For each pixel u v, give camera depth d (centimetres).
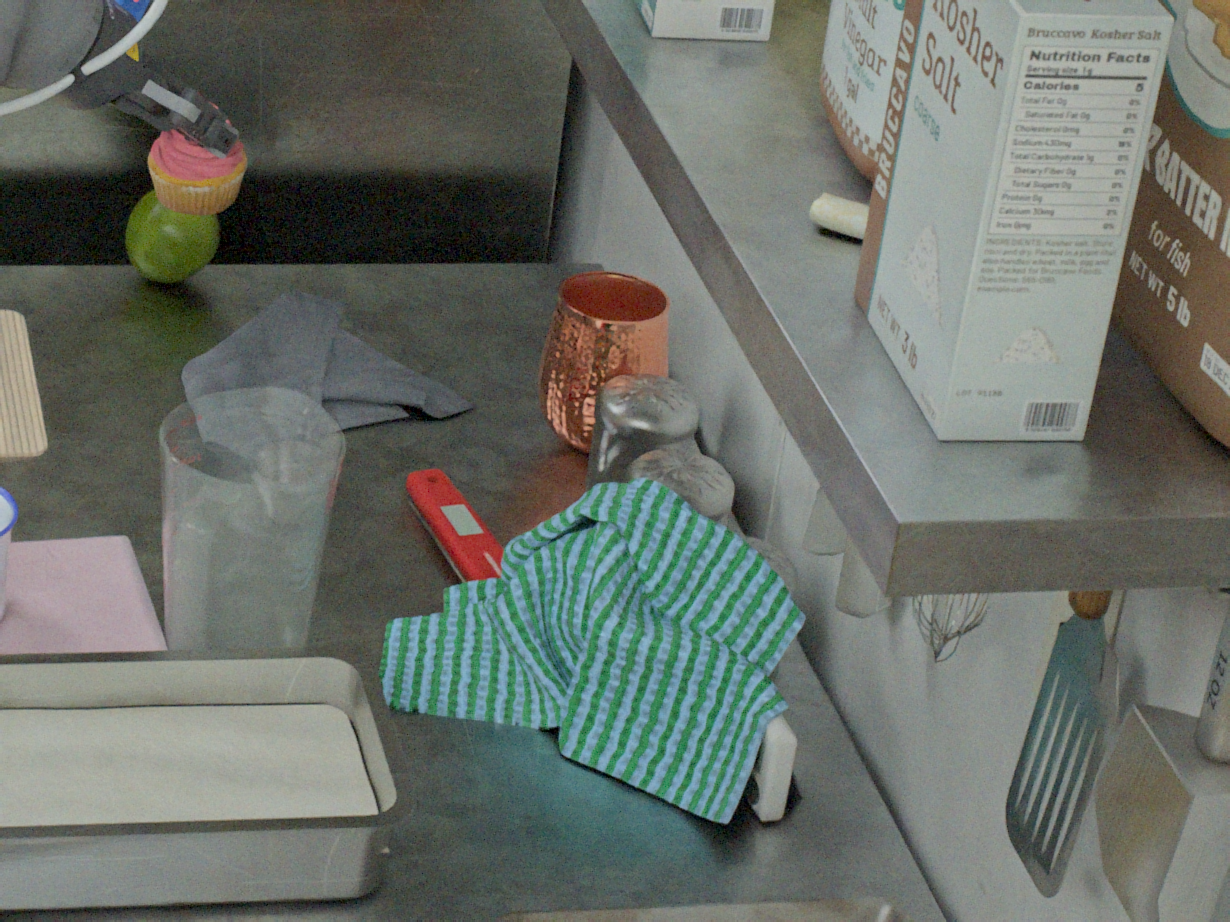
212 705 192.8
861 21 150.4
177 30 251.7
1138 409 133.5
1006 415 129.8
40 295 244.7
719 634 196.4
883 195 137.3
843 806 193.2
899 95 135.5
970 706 186.3
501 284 251.4
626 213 256.6
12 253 258.2
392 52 255.1
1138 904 154.5
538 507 221.9
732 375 230.0
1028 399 129.5
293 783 186.3
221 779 186.1
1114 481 128.0
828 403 132.2
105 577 209.9
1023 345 128.3
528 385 237.3
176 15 251.1
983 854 184.1
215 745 189.0
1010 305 127.5
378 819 178.6
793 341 136.9
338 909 181.4
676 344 243.3
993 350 128.3
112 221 258.2
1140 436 131.4
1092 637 162.7
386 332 243.1
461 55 256.1
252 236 260.6
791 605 197.4
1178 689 159.7
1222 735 145.4
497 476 225.3
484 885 184.2
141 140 255.4
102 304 244.1
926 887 186.6
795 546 216.5
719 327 233.0
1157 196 135.5
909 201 134.0
